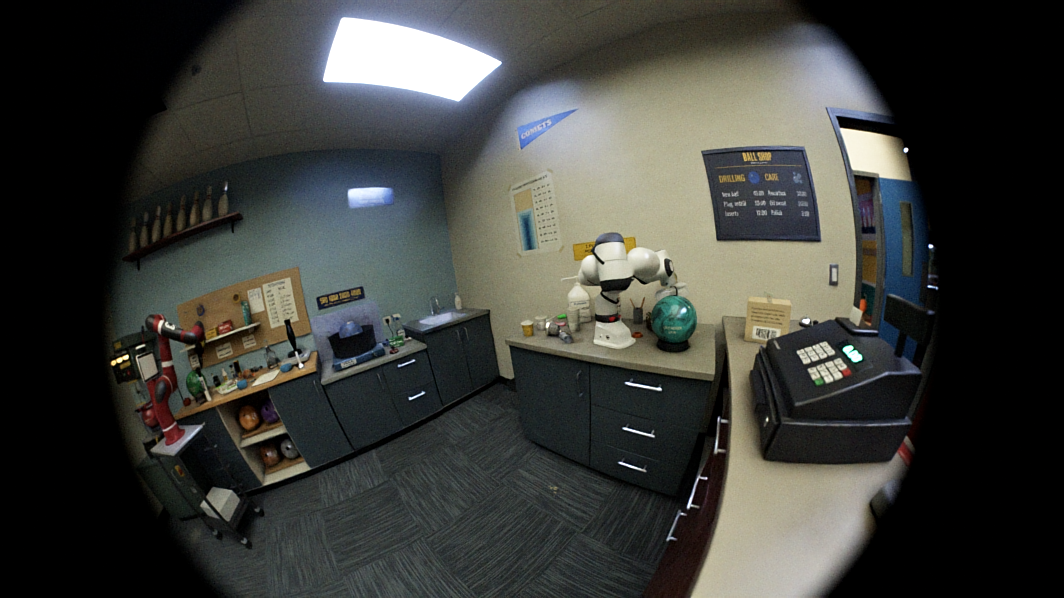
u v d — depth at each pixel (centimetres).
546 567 67.0
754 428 31.0
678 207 105.4
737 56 39.2
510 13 64.0
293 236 144.9
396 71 94.9
